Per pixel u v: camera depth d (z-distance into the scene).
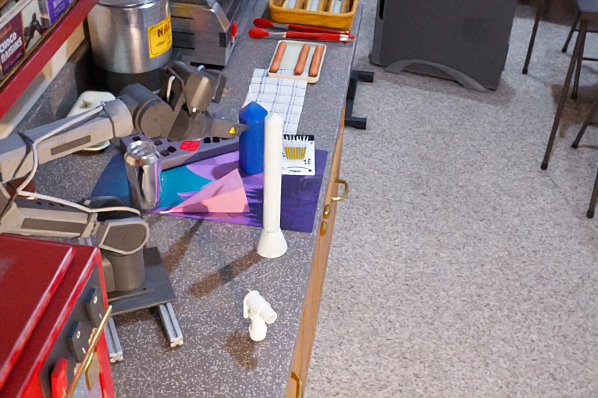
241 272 1.421
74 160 1.670
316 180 1.643
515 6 3.563
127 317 1.327
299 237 1.502
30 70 1.338
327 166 1.685
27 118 1.608
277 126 1.301
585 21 2.868
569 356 2.486
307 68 2.007
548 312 2.633
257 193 1.601
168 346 1.281
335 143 1.759
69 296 0.703
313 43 2.089
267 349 1.283
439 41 3.707
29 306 0.675
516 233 2.946
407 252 2.842
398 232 2.927
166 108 1.182
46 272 0.708
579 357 2.484
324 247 2.336
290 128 1.788
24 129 1.586
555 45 4.158
